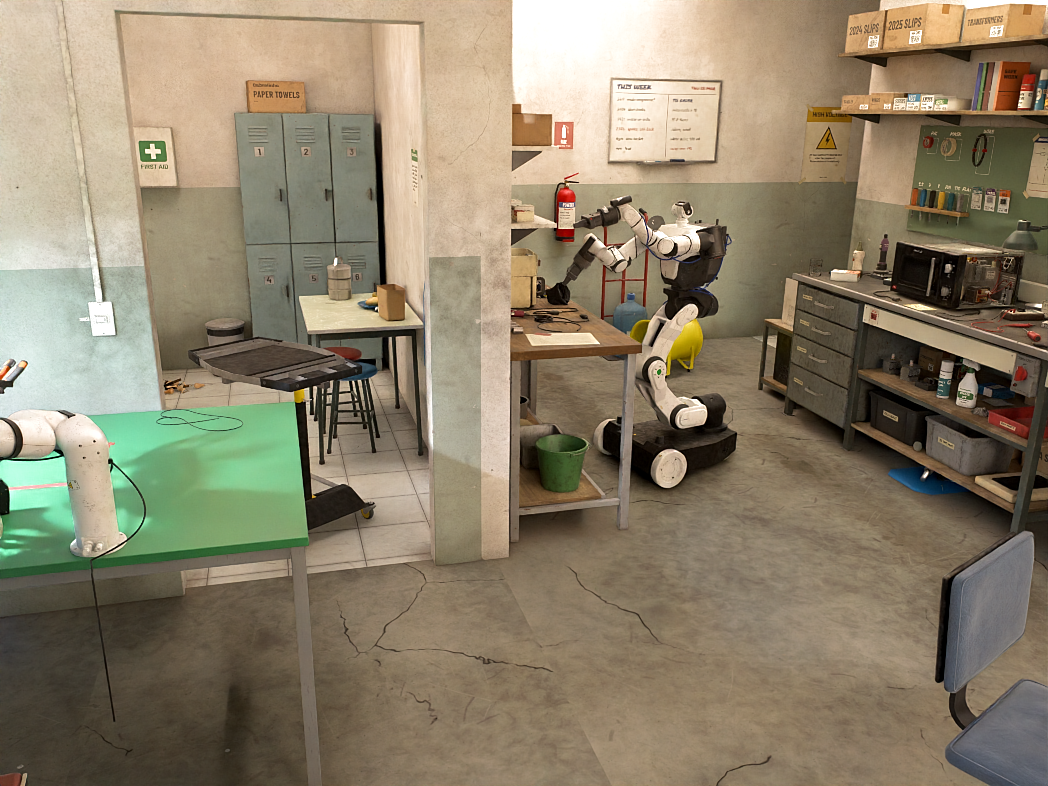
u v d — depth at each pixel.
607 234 7.159
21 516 2.350
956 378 4.835
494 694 2.964
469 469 3.705
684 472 4.631
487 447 3.696
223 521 2.336
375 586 3.626
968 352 4.173
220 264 6.454
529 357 3.754
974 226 5.041
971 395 4.350
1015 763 1.994
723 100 7.077
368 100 6.383
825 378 5.315
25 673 3.043
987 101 4.604
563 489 4.114
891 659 3.182
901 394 4.679
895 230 5.707
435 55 3.183
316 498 4.068
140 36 5.893
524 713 2.872
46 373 3.161
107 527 2.157
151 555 2.165
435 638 3.274
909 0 5.436
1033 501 4.093
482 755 2.682
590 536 4.077
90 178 3.012
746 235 7.484
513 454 3.881
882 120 5.752
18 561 2.118
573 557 3.883
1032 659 3.192
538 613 3.446
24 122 2.913
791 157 7.378
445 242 3.394
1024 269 4.746
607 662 3.144
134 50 5.908
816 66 7.197
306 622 2.338
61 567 2.117
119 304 3.156
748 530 4.155
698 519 4.262
